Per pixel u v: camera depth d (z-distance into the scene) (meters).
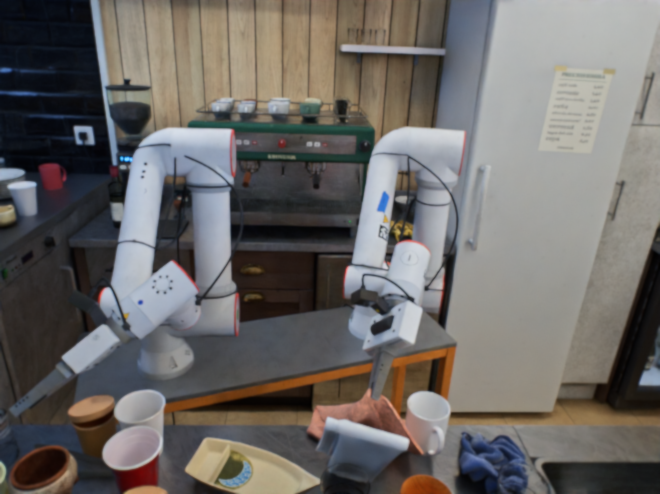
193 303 0.966
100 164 2.377
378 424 0.935
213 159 1.126
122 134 2.325
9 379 1.604
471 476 0.893
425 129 1.252
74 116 2.287
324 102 2.303
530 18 1.638
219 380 1.264
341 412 0.951
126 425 0.875
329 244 1.939
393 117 2.342
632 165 1.941
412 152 1.234
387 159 1.244
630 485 1.002
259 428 1.021
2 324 1.525
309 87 2.274
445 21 2.186
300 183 2.059
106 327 0.817
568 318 2.112
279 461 0.920
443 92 2.218
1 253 1.506
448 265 2.090
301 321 1.549
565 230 1.948
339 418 0.947
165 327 1.216
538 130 1.787
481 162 1.826
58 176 2.120
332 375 1.351
